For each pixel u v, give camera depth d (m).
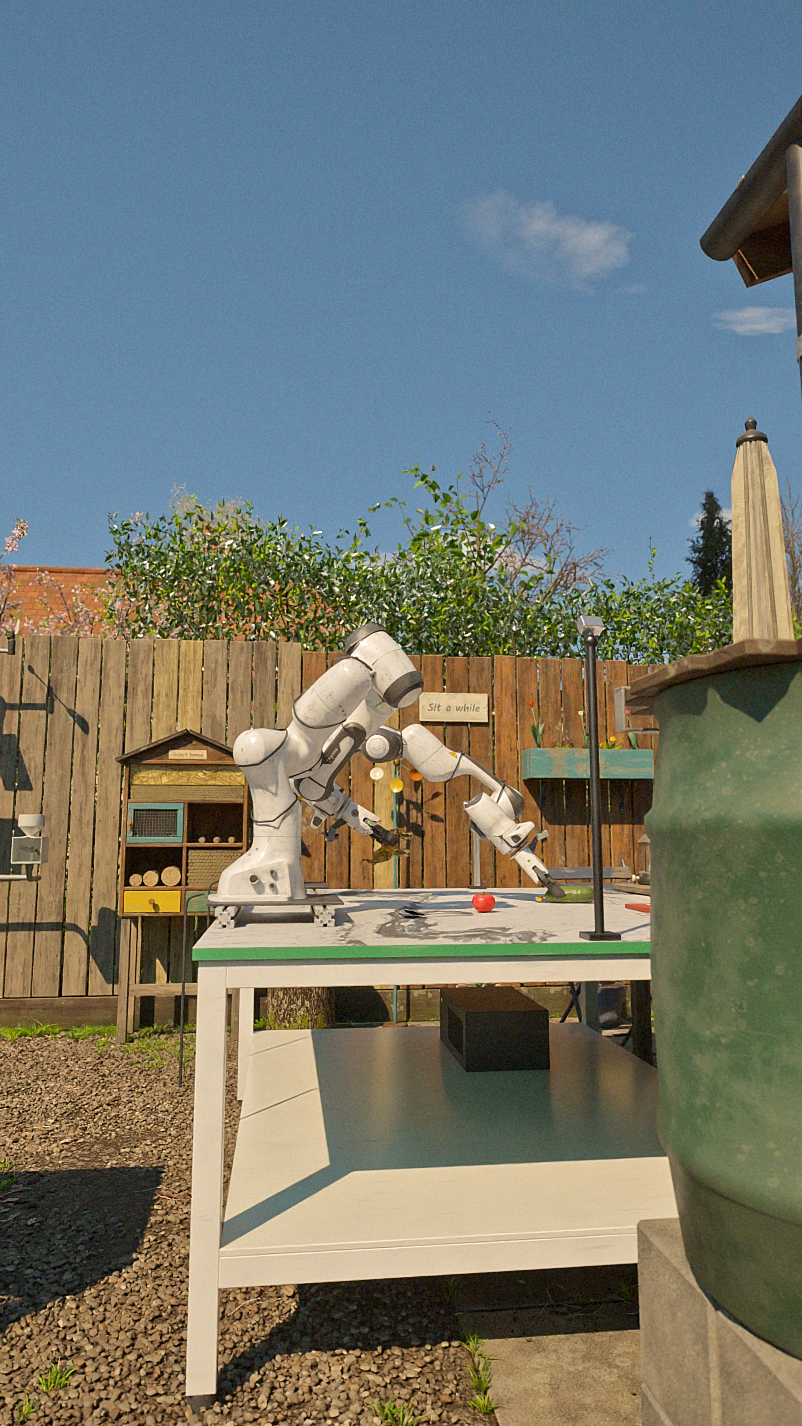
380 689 2.024
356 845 4.494
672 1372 1.071
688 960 0.968
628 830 4.686
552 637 5.937
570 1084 2.429
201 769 4.157
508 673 4.723
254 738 1.990
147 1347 1.588
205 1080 1.488
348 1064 2.643
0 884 4.252
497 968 1.574
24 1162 2.494
